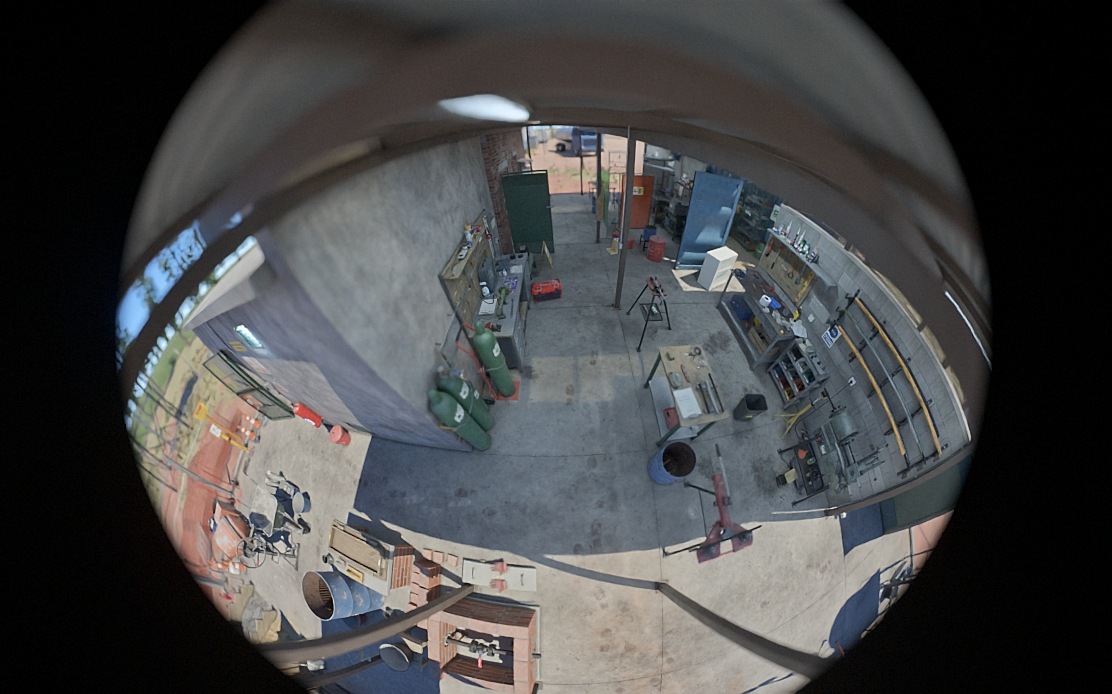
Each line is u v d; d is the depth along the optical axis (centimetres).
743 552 143.0
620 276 370.9
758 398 245.4
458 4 10.3
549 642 107.2
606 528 197.0
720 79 16.0
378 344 133.9
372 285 128.5
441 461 256.4
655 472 214.4
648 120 111.4
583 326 398.3
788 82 15.2
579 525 202.1
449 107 21.1
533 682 60.6
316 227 79.2
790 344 246.8
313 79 13.4
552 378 334.4
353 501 204.7
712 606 108.3
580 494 226.2
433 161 187.6
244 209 21.6
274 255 60.6
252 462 196.5
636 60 16.6
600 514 208.5
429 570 145.4
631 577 155.0
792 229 239.4
